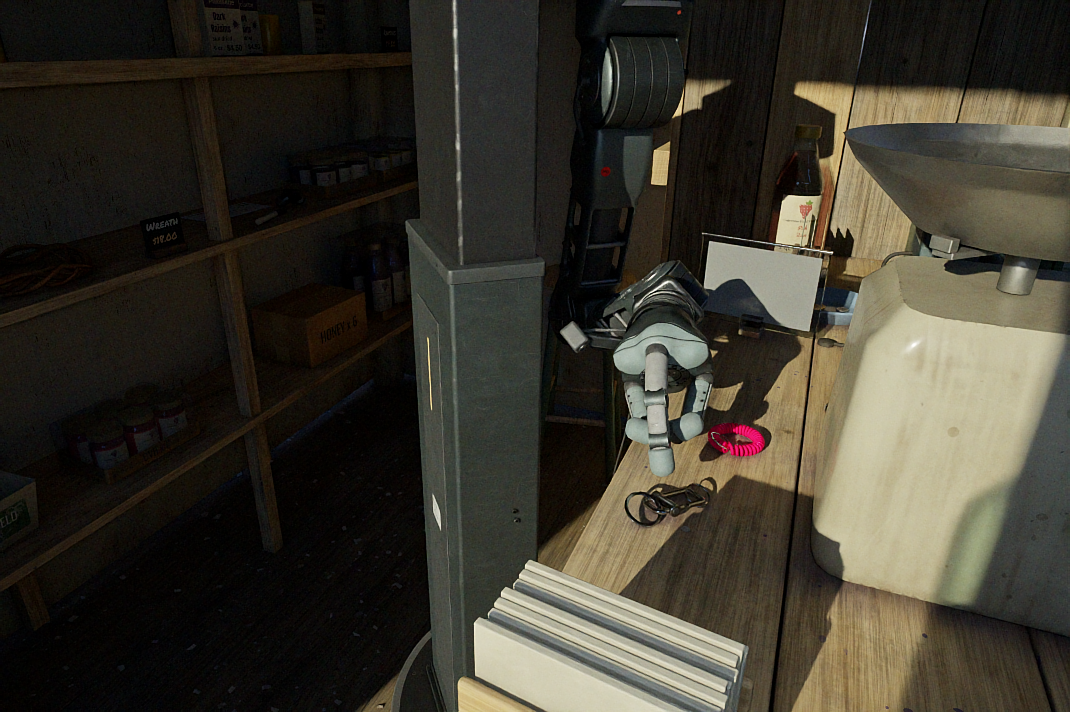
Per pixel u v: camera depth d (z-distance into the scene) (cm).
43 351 157.7
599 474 229.1
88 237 158.1
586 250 95.4
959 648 49.2
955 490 48.5
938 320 47.0
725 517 62.3
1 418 151.7
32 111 147.1
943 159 41.2
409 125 246.4
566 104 223.4
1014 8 115.2
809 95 130.7
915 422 48.0
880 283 57.4
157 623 169.0
